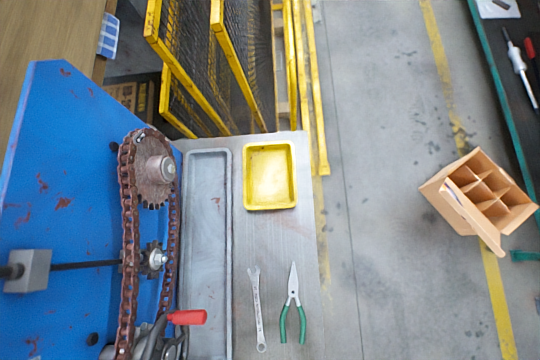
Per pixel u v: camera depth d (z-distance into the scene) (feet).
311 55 5.003
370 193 4.364
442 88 4.755
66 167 0.936
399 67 4.936
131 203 1.048
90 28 1.859
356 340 3.819
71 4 1.687
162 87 2.537
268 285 1.709
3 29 1.246
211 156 1.964
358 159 4.532
